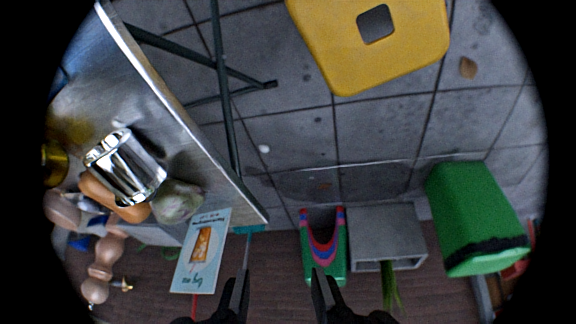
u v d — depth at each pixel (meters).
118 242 0.449
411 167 1.177
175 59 0.753
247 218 0.465
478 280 1.256
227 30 0.678
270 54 0.738
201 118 0.967
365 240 1.359
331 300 0.114
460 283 1.345
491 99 0.818
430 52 0.393
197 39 0.699
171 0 0.602
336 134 1.019
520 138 0.968
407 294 1.390
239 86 0.837
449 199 1.001
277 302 1.537
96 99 0.237
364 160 1.147
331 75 0.443
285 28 0.671
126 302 1.714
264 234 1.894
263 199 1.493
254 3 0.617
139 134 0.282
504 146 1.020
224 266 1.784
